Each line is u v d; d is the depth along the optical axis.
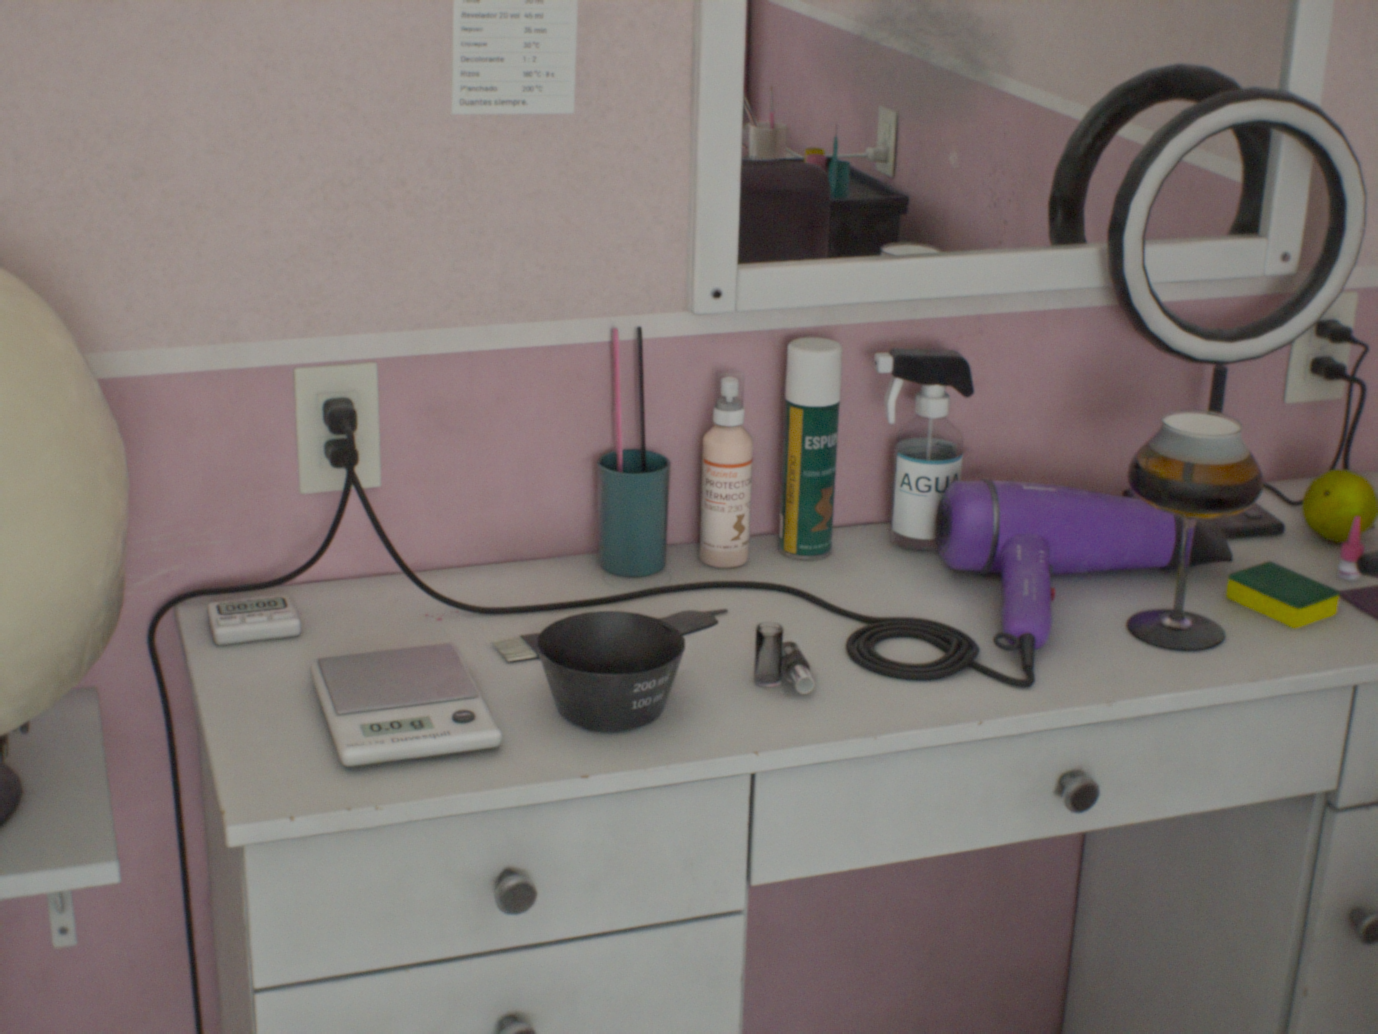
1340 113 1.934
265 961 1.434
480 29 1.637
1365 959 1.801
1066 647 1.674
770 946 2.079
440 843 1.445
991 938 2.173
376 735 1.458
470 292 1.718
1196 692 1.606
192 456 1.691
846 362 1.859
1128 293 1.829
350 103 1.626
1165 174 1.790
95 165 1.579
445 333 1.724
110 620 1.429
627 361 1.788
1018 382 1.927
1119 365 1.957
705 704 1.561
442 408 1.748
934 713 1.556
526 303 1.737
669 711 1.548
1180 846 1.957
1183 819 1.947
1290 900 1.784
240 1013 1.589
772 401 1.849
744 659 1.637
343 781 1.434
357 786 1.428
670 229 1.755
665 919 1.533
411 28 1.620
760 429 1.855
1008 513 1.762
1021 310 1.899
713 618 1.577
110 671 1.737
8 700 1.341
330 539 1.676
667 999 1.562
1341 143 1.822
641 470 1.786
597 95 1.690
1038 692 1.595
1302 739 1.678
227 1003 1.747
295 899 1.423
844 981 2.128
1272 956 1.820
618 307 1.766
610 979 1.537
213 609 1.663
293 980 1.447
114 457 1.389
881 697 1.580
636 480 1.746
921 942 2.143
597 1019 1.547
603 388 1.790
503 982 1.507
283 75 1.601
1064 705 1.574
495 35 1.643
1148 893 2.025
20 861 1.469
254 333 1.670
